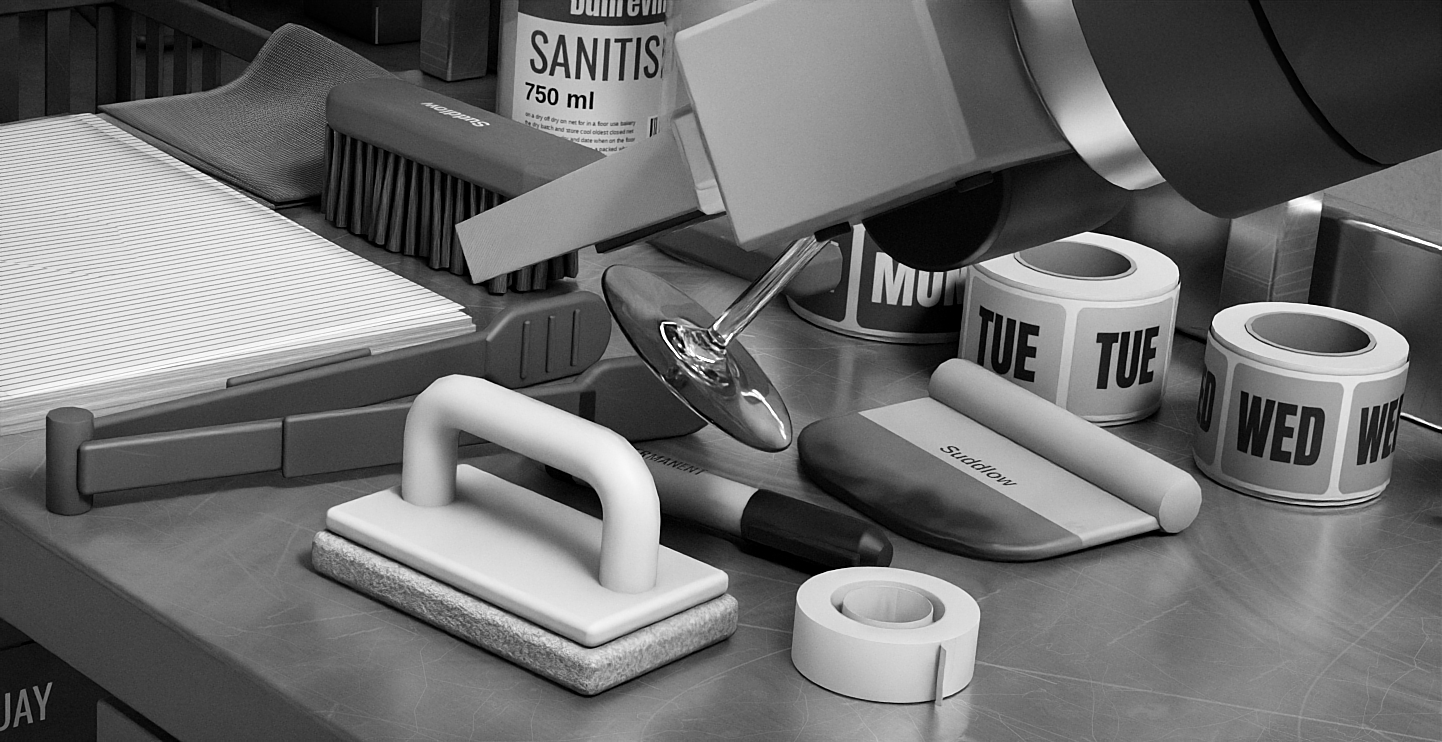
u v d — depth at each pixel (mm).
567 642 897
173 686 928
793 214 492
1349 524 1066
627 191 539
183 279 1172
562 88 1315
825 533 985
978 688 921
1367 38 463
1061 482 1059
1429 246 1146
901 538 1024
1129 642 961
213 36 2138
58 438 980
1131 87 481
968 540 1011
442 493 962
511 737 868
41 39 4816
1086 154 504
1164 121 482
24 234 1207
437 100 1267
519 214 555
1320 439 1069
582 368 1143
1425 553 1047
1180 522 1041
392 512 955
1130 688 930
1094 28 480
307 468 1019
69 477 984
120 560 960
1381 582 1021
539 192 551
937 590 938
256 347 1109
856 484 1048
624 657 899
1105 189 538
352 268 1200
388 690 890
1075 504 1042
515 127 1238
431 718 875
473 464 1056
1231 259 1174
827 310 1211
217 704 912
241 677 899
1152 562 1021
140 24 4949
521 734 871
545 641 900
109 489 988
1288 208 1152
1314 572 1024
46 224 1221
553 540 945
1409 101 471
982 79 485
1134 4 476
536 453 922
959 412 1114
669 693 902
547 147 1215
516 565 925
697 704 897
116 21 2247
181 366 1086
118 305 1140
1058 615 976
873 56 480
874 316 1202
